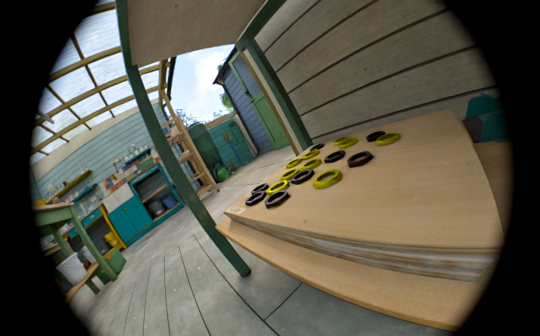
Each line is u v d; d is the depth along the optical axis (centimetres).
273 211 29.4
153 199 290.0
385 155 25.7
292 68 67.1
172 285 62.1
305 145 72.4
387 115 50.2
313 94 67.7
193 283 58.6
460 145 14.1
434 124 23.8
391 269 11.9
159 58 47.8
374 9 31.4
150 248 138.0
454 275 6.7
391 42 34.9
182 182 44.4
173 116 258.6
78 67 90.0
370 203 17.6
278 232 25.8
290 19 52.5
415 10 23.3
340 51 48.9
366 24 36.6
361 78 49.7
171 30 38.0
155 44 39.4
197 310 42.4
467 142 13.4
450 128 18.9
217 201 181.2
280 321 30.4
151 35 34.4
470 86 23.2
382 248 12.4
